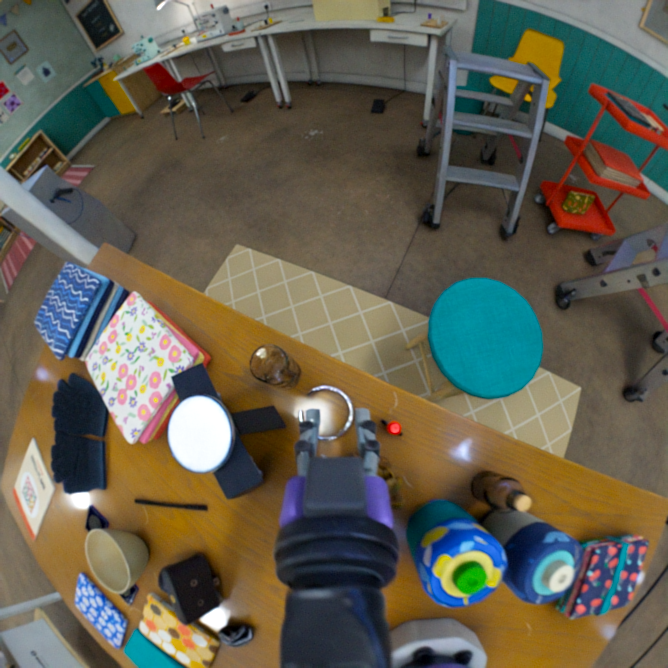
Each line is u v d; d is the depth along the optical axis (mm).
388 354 1113
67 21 1339
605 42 646
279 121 1882
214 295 1329
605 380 916
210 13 1259
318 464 141
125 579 235
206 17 1319
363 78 1935
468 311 637
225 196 1604
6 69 1061
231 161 1751
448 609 221
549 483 259
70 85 2133
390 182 1456
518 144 1504
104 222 1337
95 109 2771
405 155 1535
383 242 1311
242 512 301
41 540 287
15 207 650
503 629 191
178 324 410
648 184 1213
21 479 336
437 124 1212
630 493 219
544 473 265
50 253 1877
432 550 170
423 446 305
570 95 1153
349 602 82
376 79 1897
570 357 987
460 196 1366
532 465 273
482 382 575
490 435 296
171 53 1615
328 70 1983
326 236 1367
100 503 316
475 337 613
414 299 1186
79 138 2815
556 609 183
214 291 1338
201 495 313
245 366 370
